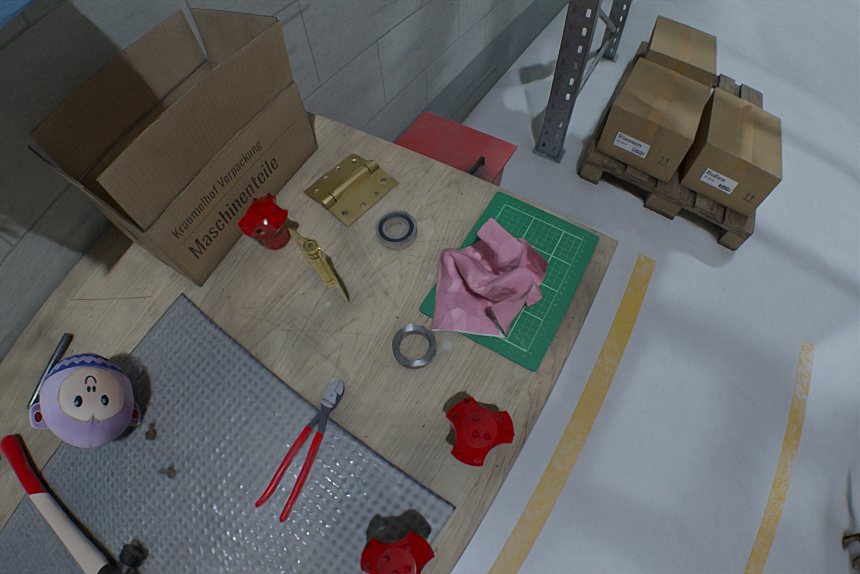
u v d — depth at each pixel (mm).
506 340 534
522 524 1146
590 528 1126
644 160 1581
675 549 1065
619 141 1585
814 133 1995
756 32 2592
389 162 696
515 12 1904
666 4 2717
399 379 516
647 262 1581
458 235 619
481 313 550
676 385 1334
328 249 614
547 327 541
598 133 1745
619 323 1460
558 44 2352
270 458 468
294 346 541
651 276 1550
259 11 732
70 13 424
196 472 457
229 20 537
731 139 1379
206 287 588
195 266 560
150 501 435
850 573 906
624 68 2232
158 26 525
